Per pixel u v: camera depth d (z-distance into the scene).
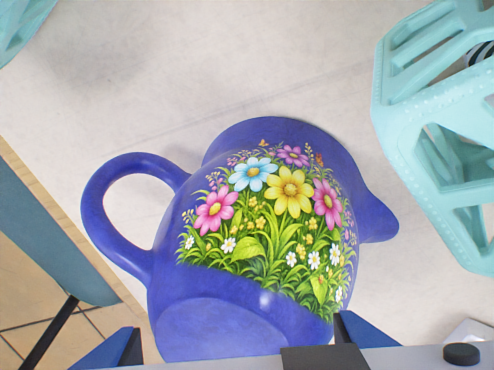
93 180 0.302
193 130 0.344
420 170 0.227
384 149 0.227
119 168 0.316
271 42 0.305
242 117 0.333
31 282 1.623
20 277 1.619
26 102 0.354
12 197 0.825
